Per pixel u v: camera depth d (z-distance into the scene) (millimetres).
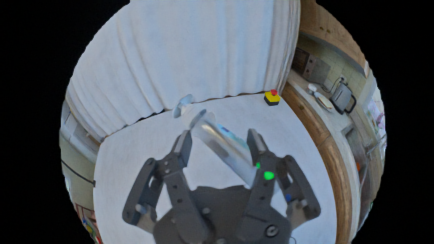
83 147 384
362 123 218
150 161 67
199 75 418
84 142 402
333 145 342
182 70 381
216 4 134
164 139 423
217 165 355
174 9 115
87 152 489
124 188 286
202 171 345
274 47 342
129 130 474
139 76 310
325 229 139
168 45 263
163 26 175
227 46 331
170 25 182
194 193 54
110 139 449
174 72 385
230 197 52
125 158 370
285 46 318
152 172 63
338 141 289
